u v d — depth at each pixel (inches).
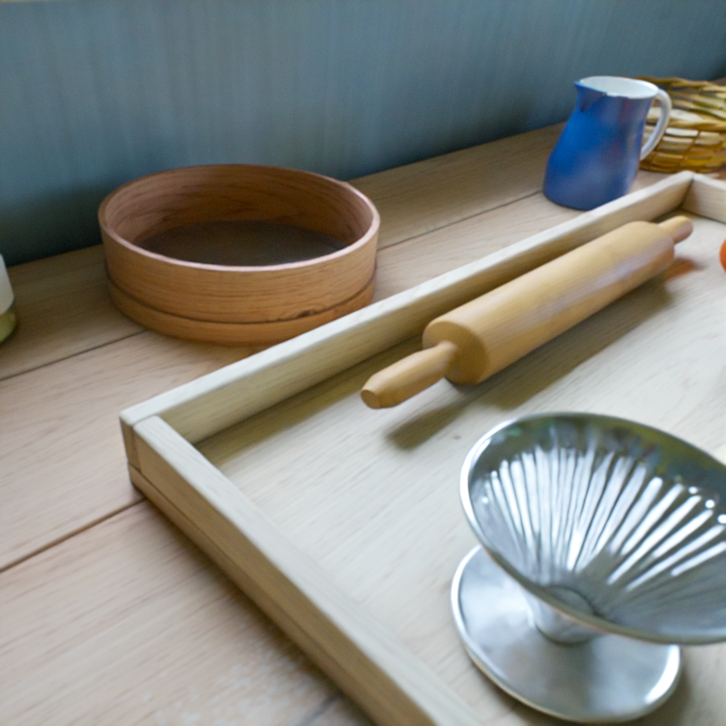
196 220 26.82
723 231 28.68
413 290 20.00
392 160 35.50
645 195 27.30
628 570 12.52
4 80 21.62
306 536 14.31
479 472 11.39
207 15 24.81
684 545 11.76
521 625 12.74
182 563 14.47
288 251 26.47
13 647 12.81
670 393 19.24
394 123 34.13
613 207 26.09
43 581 13.95
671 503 12.14
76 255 25.06
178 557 14.59
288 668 12.76
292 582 12.01
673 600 11.36
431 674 10.94
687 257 26.46
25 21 21.17
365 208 24.11
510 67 37.87
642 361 20.46
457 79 35.50
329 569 13.69
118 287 21.73
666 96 30.67
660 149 35.01
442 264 26.40
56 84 22.67
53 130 23.38
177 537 15.01
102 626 13.22
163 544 14.84
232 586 14.09
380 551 14.13
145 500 15.97
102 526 15.14
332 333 17.87
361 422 17.36
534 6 36.47
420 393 18.50
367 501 15.20
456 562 14.03
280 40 27.33
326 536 14.35
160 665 12.67
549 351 20.58
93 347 20.58
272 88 28.26
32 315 21.70
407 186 32.76
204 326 20.53
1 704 12.00
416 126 35.33
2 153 22.71
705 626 9.59
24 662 12.59
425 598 13.30
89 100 23.64
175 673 12.57
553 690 11.66
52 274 23.84
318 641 12.24
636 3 42.70
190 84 25.77
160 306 20.71
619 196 31.19
